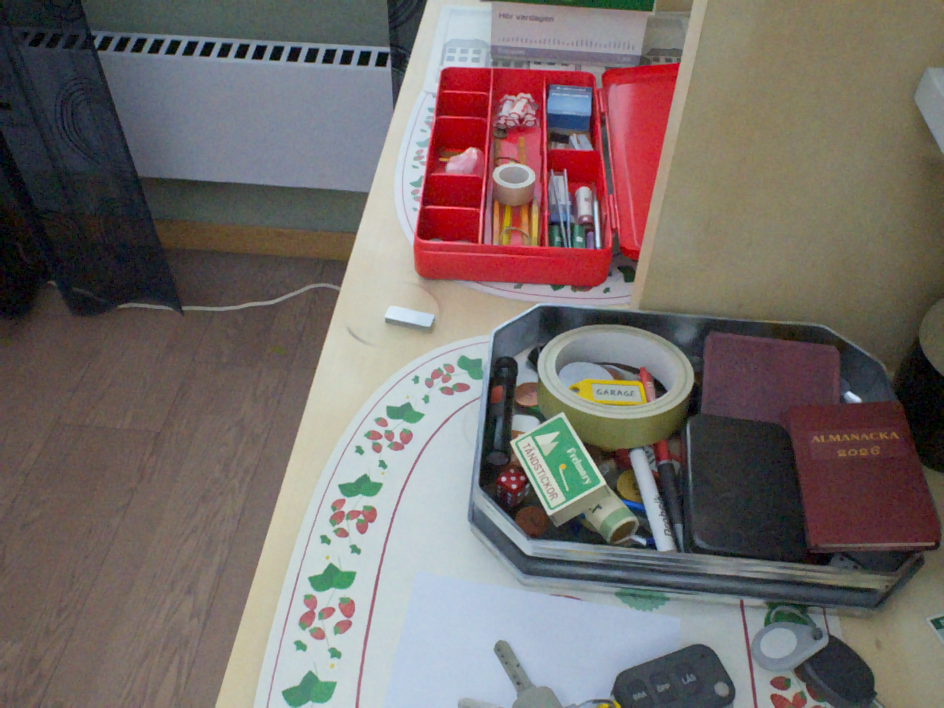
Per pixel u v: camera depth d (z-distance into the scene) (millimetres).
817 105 449
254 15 1453
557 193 697
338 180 1567
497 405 522
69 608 1263
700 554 433
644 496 486
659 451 511
